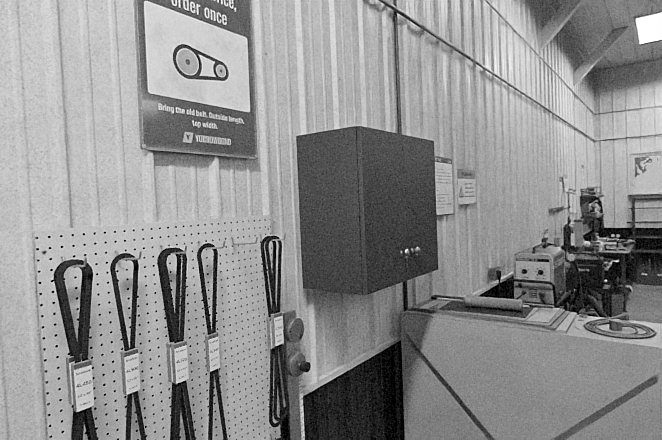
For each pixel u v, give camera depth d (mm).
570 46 6975
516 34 4400
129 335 1159
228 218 1426
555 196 5787
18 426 990
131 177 1209
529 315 1996
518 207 4335
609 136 8963
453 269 3023
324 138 1638
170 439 1207
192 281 1315
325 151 1638
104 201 1150
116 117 1175
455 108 3039
